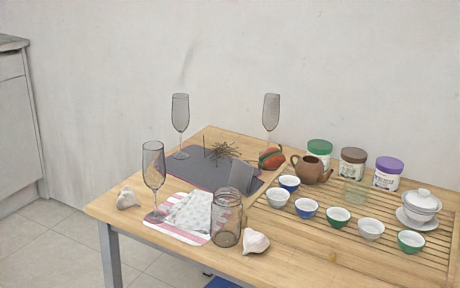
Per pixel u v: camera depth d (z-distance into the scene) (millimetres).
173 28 1640
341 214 1078
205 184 1311
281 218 1085
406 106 1332
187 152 1491
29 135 2231
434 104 1291
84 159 2196
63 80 2050
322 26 1365
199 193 1235
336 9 1326
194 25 1590
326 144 1400
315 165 1202
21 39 2032
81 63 1949
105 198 1229
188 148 1518
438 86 1267
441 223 1096
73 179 2304
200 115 1732
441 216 1123
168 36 1664
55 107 2153
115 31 1783
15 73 2071
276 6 1414
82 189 2299
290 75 1480
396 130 1375
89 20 1829
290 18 1406
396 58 1295
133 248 2115
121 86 1882
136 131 1941
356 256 993
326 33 1368
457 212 1132
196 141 1577
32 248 2084
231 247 1064
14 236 2157
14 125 2137
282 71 1489
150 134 1906
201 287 1906
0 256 2026
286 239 1073
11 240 2129
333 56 1384
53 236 2169
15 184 2228
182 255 1114
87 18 1831
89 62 1922
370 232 990
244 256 1037
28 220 2275
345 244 996
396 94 1334
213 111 1694
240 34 1514
